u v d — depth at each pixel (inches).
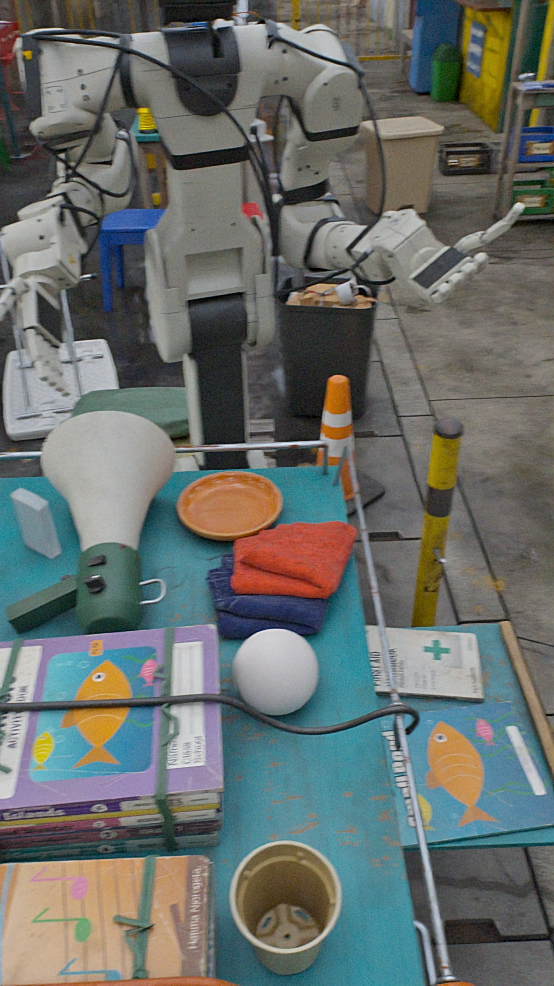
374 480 109.49
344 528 44.25
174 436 104.66
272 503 47.34
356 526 102.92
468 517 103.76
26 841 29.75
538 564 96.13
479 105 288.19
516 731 49.97
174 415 104.02
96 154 56.38
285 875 27.98
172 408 104.81
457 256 43.20
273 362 140.19
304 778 33.02
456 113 296.05
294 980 26.85
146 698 31.27
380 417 124.34
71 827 28.94
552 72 217.60
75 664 33.21
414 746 49.30
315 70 49.08
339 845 30.64
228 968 27.21
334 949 27.61
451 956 60.89
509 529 101.57
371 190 204.19
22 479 50.92
